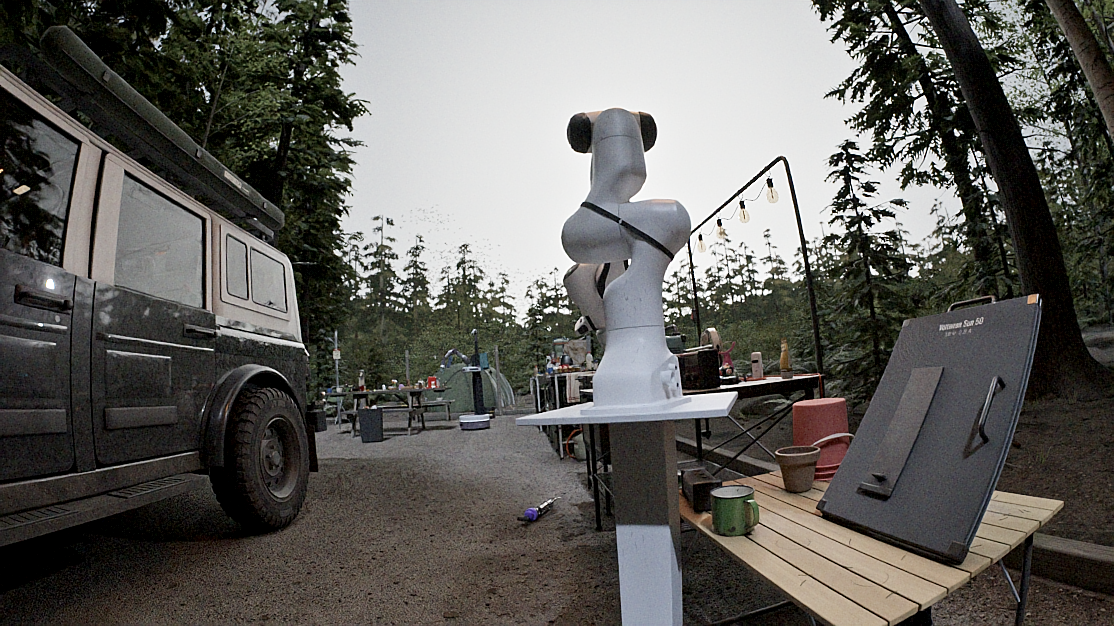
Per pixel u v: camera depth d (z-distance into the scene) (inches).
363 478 138.06
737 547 27.26
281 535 75.91
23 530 18.34
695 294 91.25
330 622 44.80
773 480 42.51
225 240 78.53
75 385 34.46
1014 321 20.82
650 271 30.94
